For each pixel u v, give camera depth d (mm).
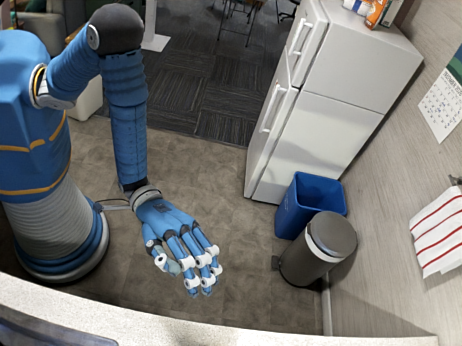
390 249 1283
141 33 501
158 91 2827
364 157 1710
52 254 1336
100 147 2211
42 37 2434
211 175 2284
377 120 1516
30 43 757
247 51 3821
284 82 1571
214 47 3694
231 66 3453
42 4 2444
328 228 1507
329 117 1539
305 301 1781
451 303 848
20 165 914
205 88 3029
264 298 1742
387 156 1471
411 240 1155
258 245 1978
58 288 1480
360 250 1536
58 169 1035
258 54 3834
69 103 800
